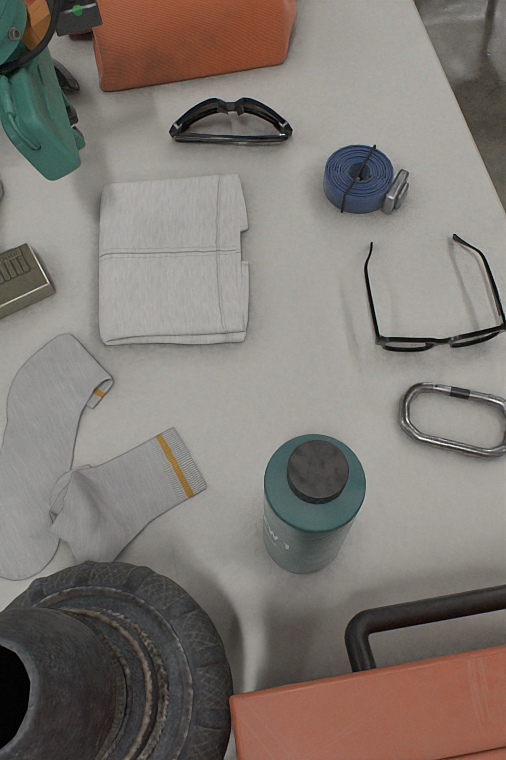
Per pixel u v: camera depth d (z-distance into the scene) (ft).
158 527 2.281
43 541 2.260
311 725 1.287
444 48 7.262
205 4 2.840
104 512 2.231
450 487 2.319
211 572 2.221
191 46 2.930
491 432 2.393
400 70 3.061
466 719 1.287
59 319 2.593
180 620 1.751
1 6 1.959
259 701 1.305
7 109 2.029
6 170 2.874
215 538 2.264
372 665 1.698
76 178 2.852
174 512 2.299
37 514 2.295
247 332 2.560
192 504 2.309
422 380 2.474
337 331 2.556
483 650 1.336
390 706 1.298
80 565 1.859
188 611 1.784
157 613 1.734
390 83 3.032
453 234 2.688
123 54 2.887
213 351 2.531
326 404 2.443
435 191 2.800
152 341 2.518
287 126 2.810
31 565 2.230
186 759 1.615
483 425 2.403
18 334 2.571
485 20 7.414
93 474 2.335
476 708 1.294
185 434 2.407
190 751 1.622
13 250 2.632
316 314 2.585
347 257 2.682
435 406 2.434
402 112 2.966
